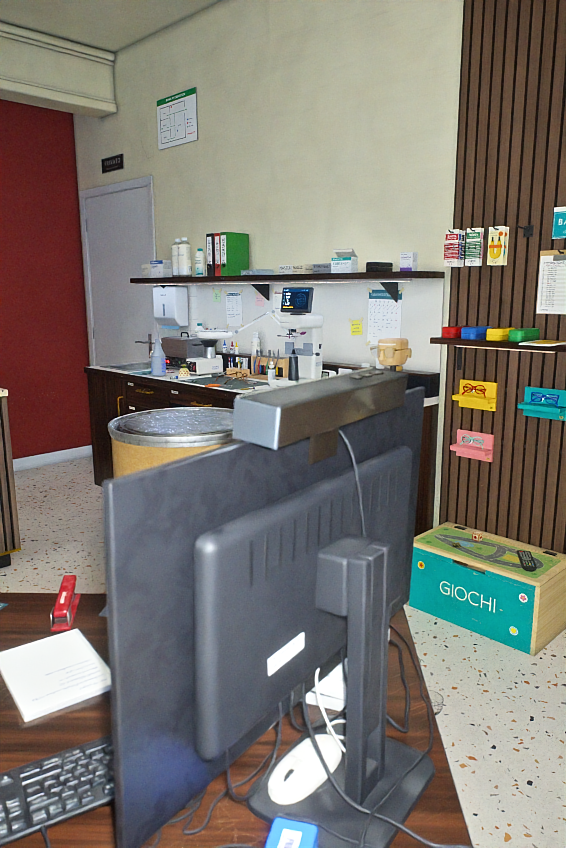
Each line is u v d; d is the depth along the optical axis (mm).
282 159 3525
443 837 777
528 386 2705
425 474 3057
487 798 1807
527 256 2639
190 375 3798
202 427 2351
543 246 2569
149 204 4436
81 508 4213
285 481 740
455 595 2716
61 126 4943
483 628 2643
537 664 2449
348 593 758
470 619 2681
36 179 4868
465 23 2659
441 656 2504
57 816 778
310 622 779
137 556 564
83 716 1000
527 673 2392
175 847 765
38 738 951
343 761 885
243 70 3634
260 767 886
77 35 4168
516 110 2565
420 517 3081
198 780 688
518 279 2661
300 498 730
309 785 825
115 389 4019
